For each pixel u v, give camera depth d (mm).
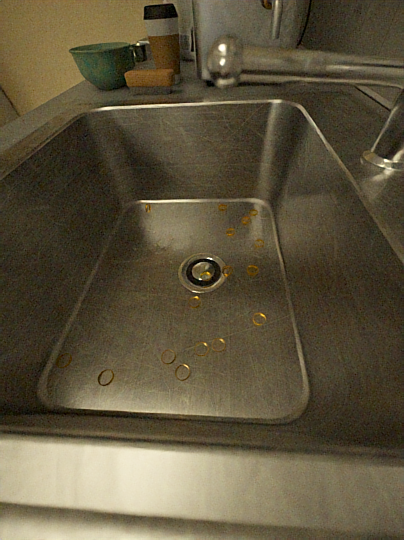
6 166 247
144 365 279
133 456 83
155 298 342
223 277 359
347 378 186
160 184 479
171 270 376
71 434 90
